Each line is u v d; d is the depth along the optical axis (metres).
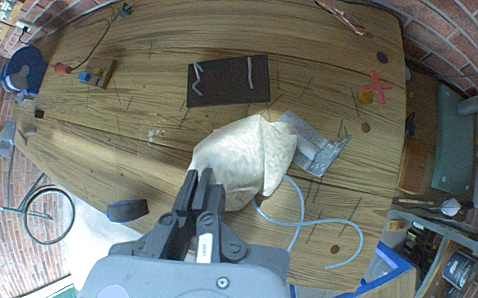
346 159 0.268
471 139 0.283
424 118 0.361
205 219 0.095
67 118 0.402
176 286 0.058
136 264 0.068
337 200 0.270
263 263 0.076
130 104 0.350
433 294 0.375
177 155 0.324
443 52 0.238
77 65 0.404
